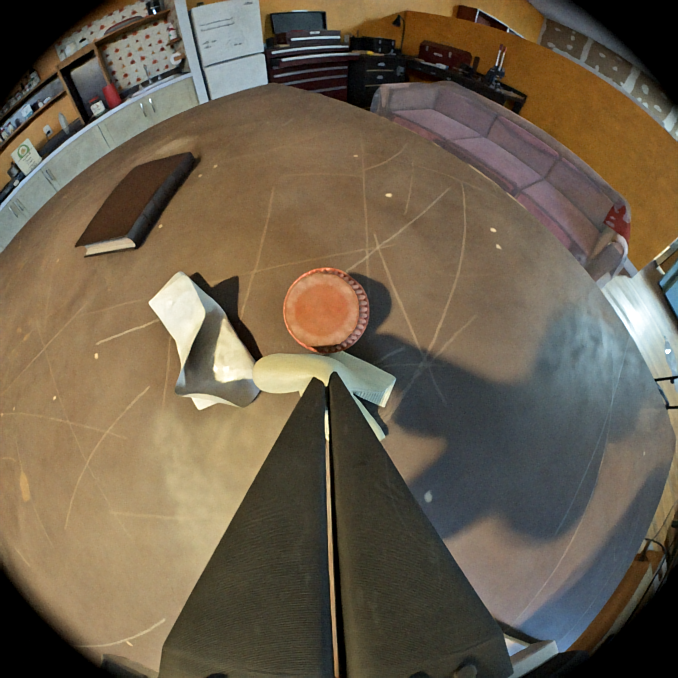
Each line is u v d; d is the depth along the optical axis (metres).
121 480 0.179
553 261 0.308
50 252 0.316
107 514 0.159
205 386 0.210
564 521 0.164
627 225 0.809
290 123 0.456
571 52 1.558
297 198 0.331
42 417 0.189
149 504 0.173
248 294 0.266
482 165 1.241
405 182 0.356
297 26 1.336
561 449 0.200
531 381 0.232
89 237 0.274
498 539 0.167
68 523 0.140
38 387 0.205
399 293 0.270
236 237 0.300
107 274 0.281
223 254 0.288
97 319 0.251
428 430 0.214
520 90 1.441
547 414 0.217
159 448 0.198
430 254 0.294
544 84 1.170
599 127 1.017
